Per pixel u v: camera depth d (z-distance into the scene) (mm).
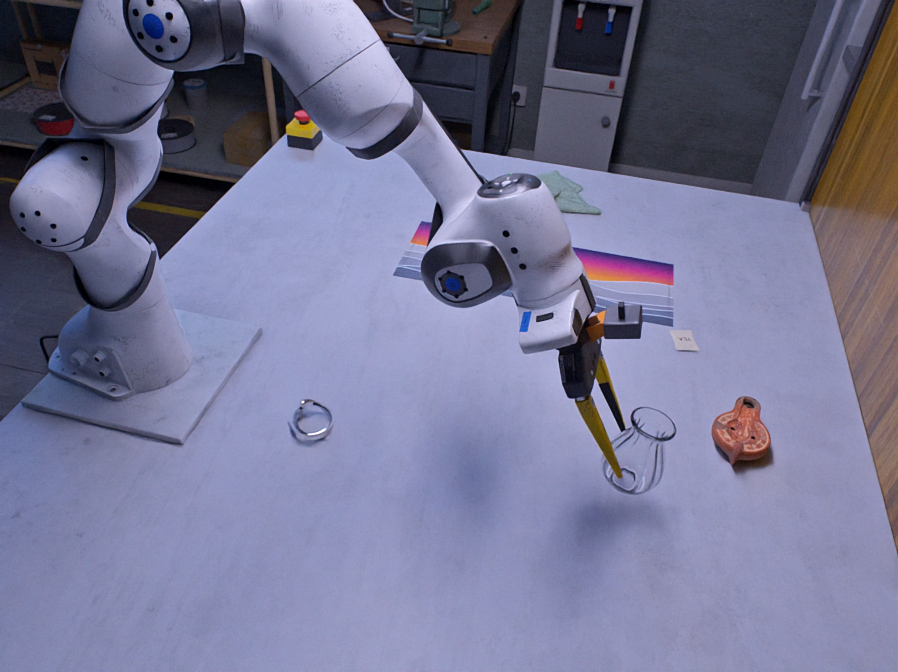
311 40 714
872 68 1448
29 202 848
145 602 875
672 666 847
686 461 1087
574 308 806
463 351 1251
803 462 1097
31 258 2642
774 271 1487
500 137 3221
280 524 968
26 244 2708
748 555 968
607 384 956
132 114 846
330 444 1078
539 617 886
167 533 949
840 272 1405
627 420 1146
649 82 3015
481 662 840
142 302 1046
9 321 2374
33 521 952
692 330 1327
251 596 888
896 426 1056
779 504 1035
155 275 1051
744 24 2794
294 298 1340
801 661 859
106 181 898
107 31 771
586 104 2778
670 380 1221
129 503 982
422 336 1276
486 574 927
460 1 2621
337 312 1315
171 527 956
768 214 1664
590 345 885
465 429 1114
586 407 862
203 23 688
